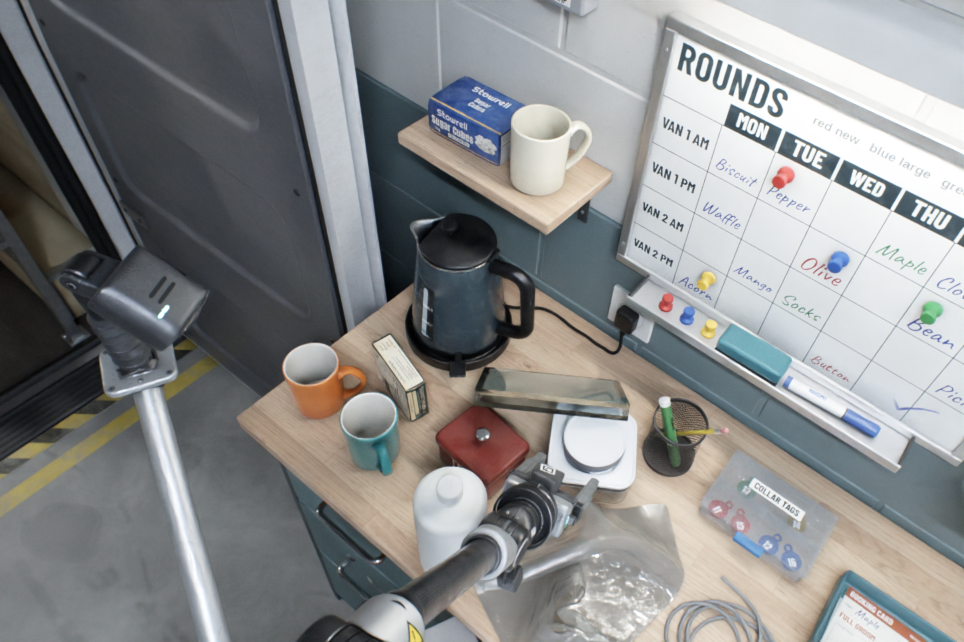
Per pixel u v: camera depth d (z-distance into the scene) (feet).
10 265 7.463
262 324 5.491
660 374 4.104
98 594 5.772
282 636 5.714
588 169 3.457
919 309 2.828
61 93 5.217
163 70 3.989
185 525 2.299
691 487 3.678
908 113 2.468
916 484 3.450
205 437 6.710
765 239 3.091
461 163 3.390
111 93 4.664
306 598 5.911
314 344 3.616
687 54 2.803
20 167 7.306
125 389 2.290
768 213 3.003
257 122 3.693
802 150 2.739
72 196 6.193
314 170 3.662
